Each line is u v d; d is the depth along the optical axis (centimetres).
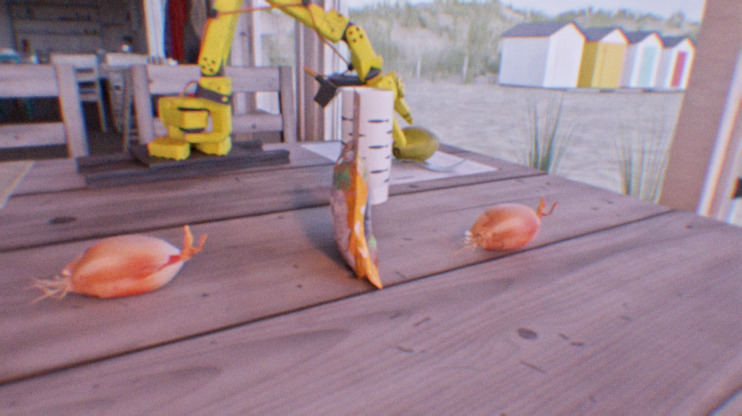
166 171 57.0
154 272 28.6
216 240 39.2
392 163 70.1
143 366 22.8
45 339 24.8
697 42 57.7
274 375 22.6
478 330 27.0
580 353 25.0
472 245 37.0
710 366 24.0
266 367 23.1
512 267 35.5
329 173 62.9
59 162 64.6
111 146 447.5
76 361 23.1
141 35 769.2
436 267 35.5
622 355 24.9
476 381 22.6
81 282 27.6
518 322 27.9
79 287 27.9
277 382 22.1
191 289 30.9
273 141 233.6
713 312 29.6
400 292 31.2
